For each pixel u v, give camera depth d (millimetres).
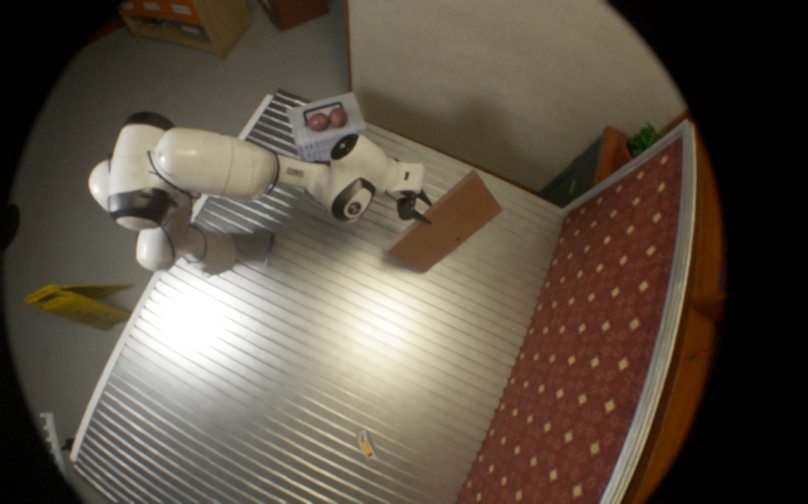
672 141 674
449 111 1707
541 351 943
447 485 989
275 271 1137
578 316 835
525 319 1103
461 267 1142
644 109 1135
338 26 2411
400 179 691
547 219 1188
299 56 2342
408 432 1026
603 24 918
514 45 1187
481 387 1056
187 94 2274
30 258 2003
